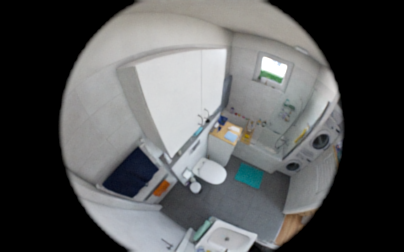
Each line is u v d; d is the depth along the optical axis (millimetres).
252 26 621
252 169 1997
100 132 424
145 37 401
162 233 683
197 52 460
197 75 562
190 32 650
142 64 266
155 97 388
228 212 1414
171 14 400
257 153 1790
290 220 943
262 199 1499
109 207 434
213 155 1943
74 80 167
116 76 396
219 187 1785
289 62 1057
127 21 231
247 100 2019
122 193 588
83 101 265
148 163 804
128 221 483
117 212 473
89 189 290
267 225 1059
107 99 406
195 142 1276
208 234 662
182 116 618
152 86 350
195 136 1291
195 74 542
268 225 1052
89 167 363
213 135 1534
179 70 428
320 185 619
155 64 310
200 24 664
